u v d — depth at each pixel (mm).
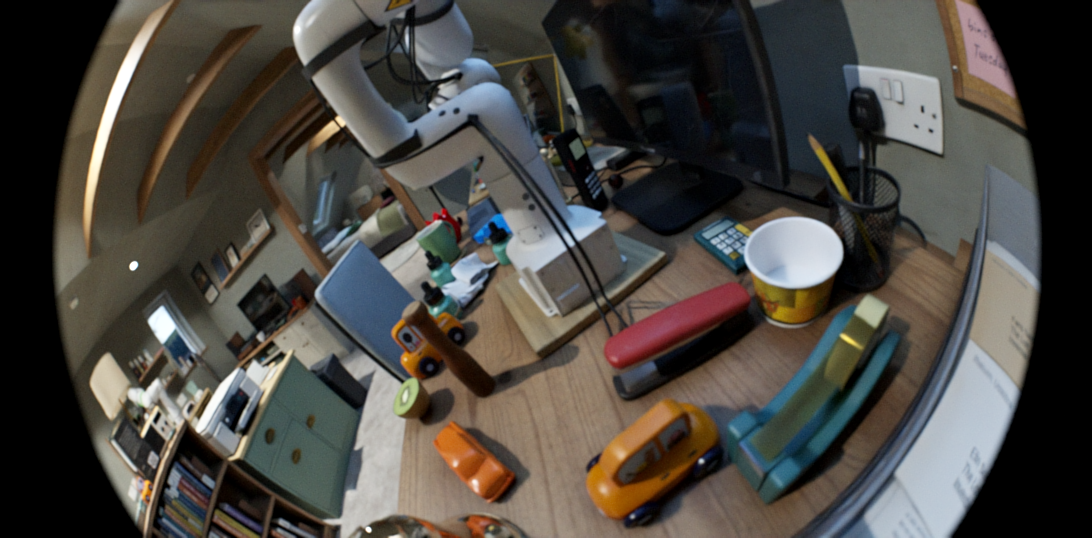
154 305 1363
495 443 274
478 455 233
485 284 577
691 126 335
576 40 486
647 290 363
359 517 888
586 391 285
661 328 234
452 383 381
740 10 168
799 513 98
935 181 136
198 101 746
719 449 158
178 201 1214
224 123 1275
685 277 348
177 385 1284
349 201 6277
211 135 1257
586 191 573
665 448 163
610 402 261
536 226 372
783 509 109
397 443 1262
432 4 282
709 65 246
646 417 161
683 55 272
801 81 291
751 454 119
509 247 429
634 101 433
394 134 301
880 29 122
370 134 279
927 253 146
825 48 218
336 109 251
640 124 457
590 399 274
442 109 313
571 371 315
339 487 1046
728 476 154
